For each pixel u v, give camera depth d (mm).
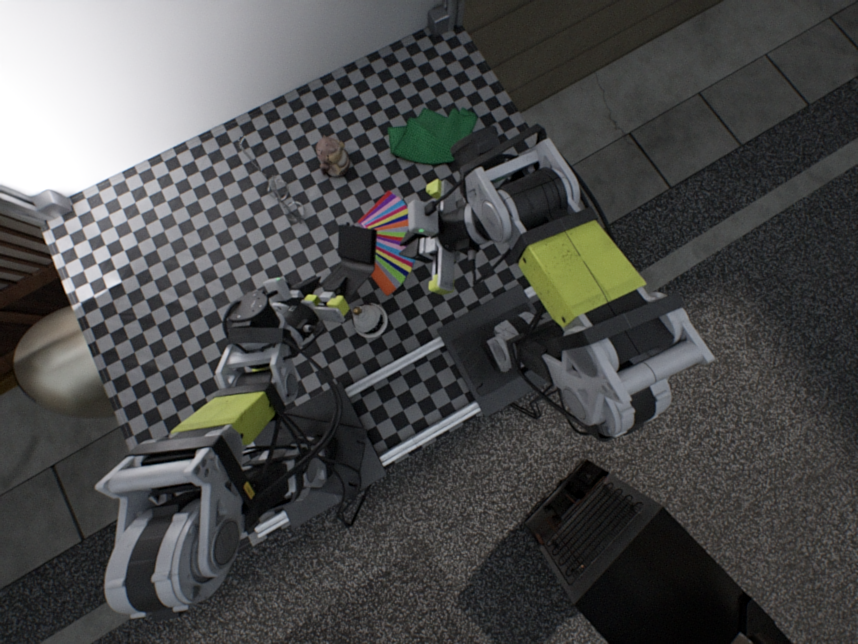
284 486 392
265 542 1413
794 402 1499
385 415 624
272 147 704
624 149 1681
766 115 1710
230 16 550
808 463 1461
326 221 680
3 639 1359
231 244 673
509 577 1393
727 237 1613
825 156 1677
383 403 627
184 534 240
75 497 1438
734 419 1488
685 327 224
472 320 623
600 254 252
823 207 1637
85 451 1466
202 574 245
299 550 1408
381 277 659
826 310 1561
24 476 1450
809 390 1507
